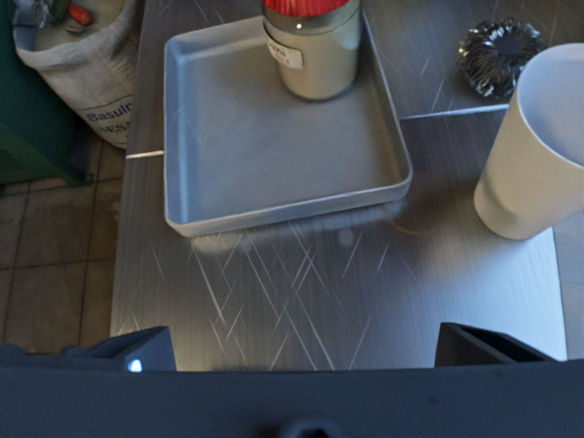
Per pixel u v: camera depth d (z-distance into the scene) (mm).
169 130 319
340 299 275
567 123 233
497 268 267
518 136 186
